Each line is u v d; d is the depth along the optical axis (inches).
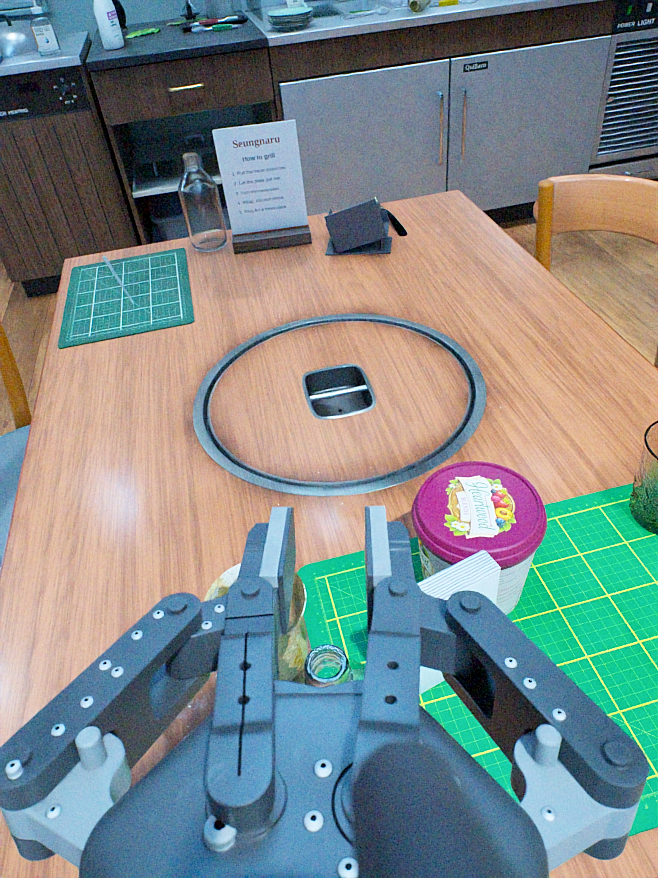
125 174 93.89
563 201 51.21
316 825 4.46
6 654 23.55
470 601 6.34
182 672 6.50
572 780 5.02
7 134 91.62
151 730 6.02
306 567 25.31
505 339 36.53
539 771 5.09
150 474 30.33
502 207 114.56
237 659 5.55
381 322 39.30
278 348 37.79
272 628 6.14
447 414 31.98
